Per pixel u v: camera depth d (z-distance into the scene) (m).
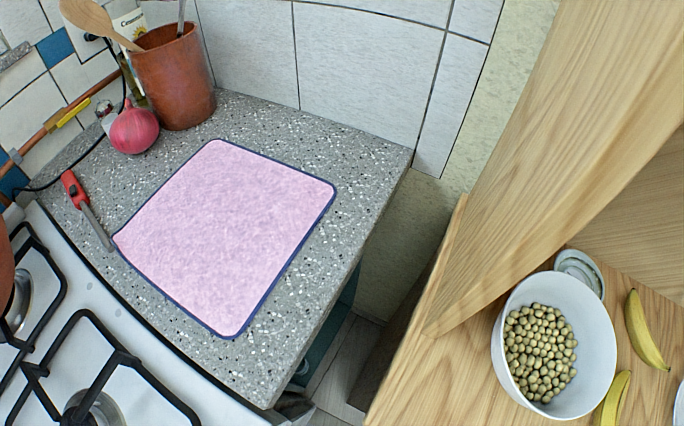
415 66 0.319
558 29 0.176
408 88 0.347
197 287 0.287
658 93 0.055
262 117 0.452
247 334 0.265
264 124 0.442
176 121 0.413
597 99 0.091
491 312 0.321
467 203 0.402
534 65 0.242
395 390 0.273
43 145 0.376
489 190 0.276
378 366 0.556
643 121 0.064
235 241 0.321
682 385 0.215
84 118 0.439
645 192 0.248
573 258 0.347
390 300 0.892
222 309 0.276
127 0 0.395
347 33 0.325
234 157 0.396
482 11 0.233
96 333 0.254
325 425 0.916
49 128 0.354
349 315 1.163
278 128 0.436
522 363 0.258
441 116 0.354
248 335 0.265
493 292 0.181
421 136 0.394
